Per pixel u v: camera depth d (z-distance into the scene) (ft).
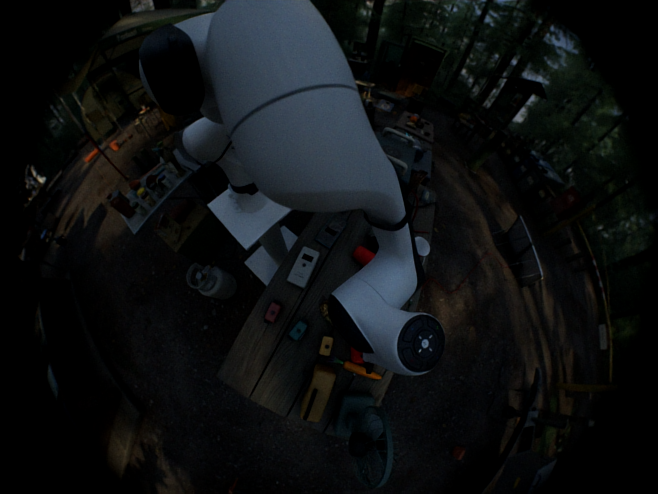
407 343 0.475
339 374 1.424
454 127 13.557
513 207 8.438
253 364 1.344
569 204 5.189
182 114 0.344
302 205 0.374
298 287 1.787
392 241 0.710
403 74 13.497
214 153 1.095
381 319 0.580
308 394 1.099
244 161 0.308
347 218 2.300
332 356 1.504
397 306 0.719
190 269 2.705
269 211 2.051
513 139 11.289
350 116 0.265
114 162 5.551
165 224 2.562
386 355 0.519
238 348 1.389
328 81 0.212
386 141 2.121
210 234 3.863
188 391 2.483
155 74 0.167
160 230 2.428
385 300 0.686
